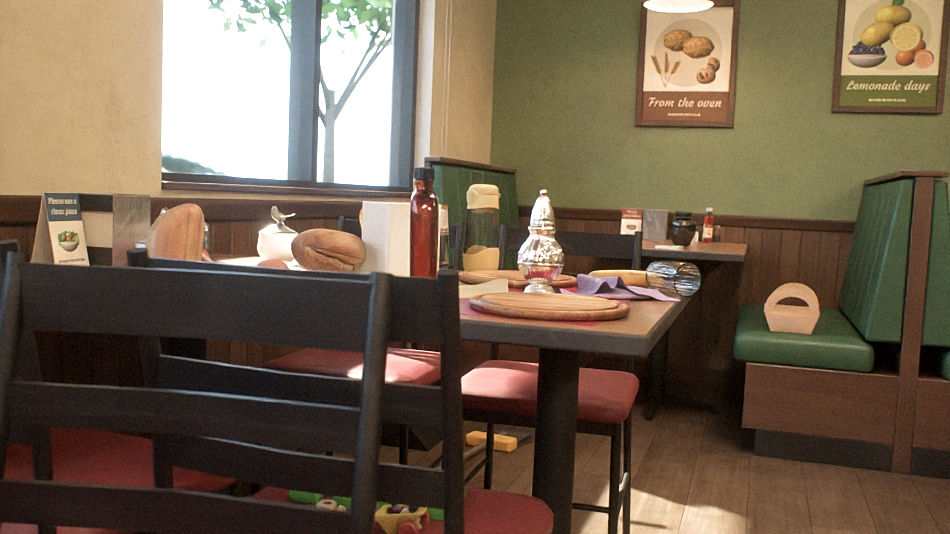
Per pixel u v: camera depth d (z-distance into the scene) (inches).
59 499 31.47
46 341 70.66
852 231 161.67
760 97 165.70
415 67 148.63
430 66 148.86
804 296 124.89
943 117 156.05
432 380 85.76
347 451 30.28
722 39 167.01
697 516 100.24
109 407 31.75
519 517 46.35
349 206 120.40
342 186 125.61
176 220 53.88
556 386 60.64
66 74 71.06
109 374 77.95
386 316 30.45
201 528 31.09
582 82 176.25
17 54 66.22
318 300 31.01
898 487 113.70
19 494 31.54
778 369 124.19
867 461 121.21
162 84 82.54
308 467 36.23
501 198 169.62
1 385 31.83
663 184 172.49
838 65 160.20
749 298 168.53
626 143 174.26
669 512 101.21
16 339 32.25
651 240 164.67
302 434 30.62
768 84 165.10
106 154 76.07
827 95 161.94
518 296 54.64
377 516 42.34
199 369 37.25
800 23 162.61
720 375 171.08
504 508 47.29
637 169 173.91
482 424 137.24
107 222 66.42
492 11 178.50
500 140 182.46
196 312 32.11
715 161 169.08
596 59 175.06
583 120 176.69
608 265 176.80
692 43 168.81
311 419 30.50
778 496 108.36
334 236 64.51
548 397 60.90
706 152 169.50
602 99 175.20
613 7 173.33
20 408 31.93
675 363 173.81
